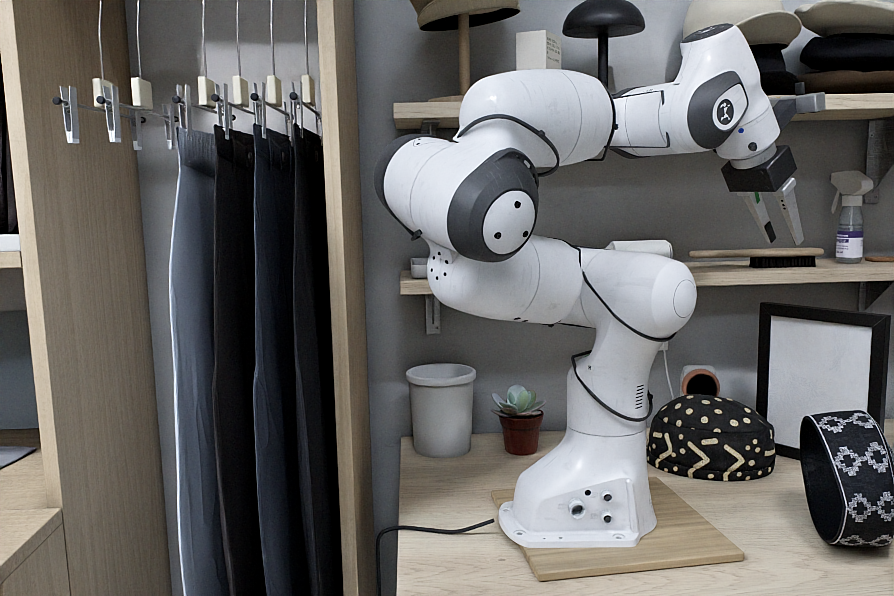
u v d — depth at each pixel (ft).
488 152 2.736
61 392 3.741
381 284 5.102
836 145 5.097
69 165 3.904
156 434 5.095
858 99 4.176
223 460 3.385
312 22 4.820
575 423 3.657
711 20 4.405
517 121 2.752
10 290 4.979
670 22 4.938
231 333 3.434
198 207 3.667
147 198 4.932
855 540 3.396
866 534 3.347
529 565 3.461
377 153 4.978
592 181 5.063
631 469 3.591
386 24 4.865
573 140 2.928
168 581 5.250
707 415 4.426
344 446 3.723
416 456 4.853
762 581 3.280
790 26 4.240
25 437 4.758
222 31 4.804
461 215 2.628
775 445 4.729
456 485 4.380
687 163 5.073
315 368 3.583
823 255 5.201
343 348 3.653
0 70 3.647
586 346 5.222
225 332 3.386
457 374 5.068
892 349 5.318
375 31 4.869
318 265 3.946
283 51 4.837
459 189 2.644
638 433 3.613
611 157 5.046
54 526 3.628
